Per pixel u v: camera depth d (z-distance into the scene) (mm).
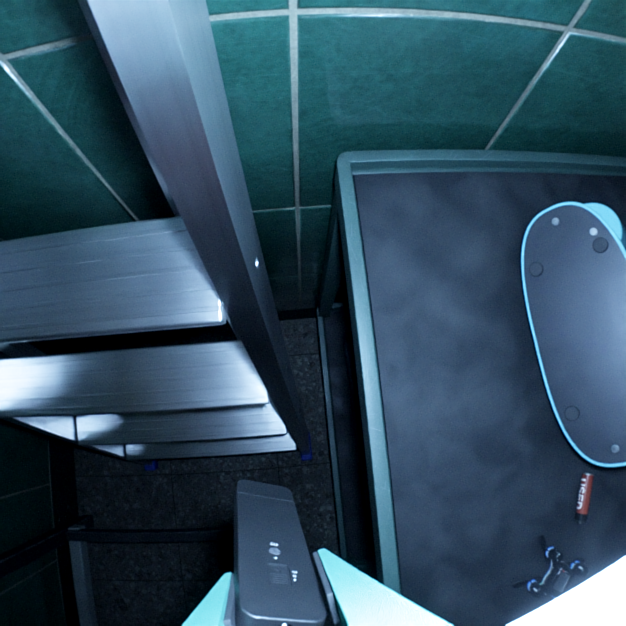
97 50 216
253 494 157
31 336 239
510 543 291
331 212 455
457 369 322
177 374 445
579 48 245
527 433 313
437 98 304
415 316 330
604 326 266
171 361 446
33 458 817
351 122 329
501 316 334
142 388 439
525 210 360
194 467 1016
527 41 242
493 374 323
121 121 286
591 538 294
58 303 243
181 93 116
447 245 346
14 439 760
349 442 860
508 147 379
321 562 113
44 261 247
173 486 1001
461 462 305
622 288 257
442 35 239
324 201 468
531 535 293
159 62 105
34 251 248
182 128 128
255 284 243
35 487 806
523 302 339
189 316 248
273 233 543
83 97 252
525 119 333
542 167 369
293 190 436
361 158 345
